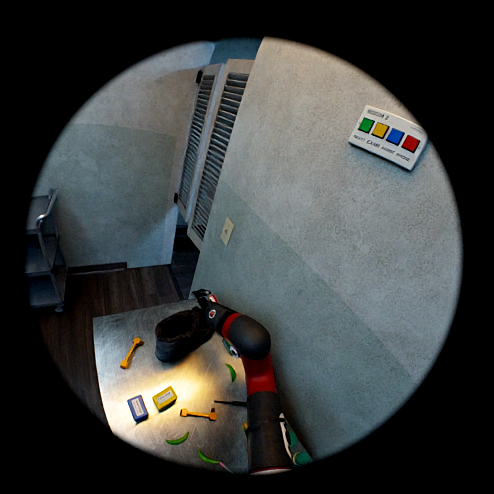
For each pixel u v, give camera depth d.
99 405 0.995
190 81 1.150
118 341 0.620
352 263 0.422
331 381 0.481
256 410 0.419
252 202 0.695
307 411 0.553
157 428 0.469
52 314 1.289
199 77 1.135
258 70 0.597
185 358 0.659
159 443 0.439
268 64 0.556
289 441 0.363
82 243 1.507
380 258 0.372
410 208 0.318
